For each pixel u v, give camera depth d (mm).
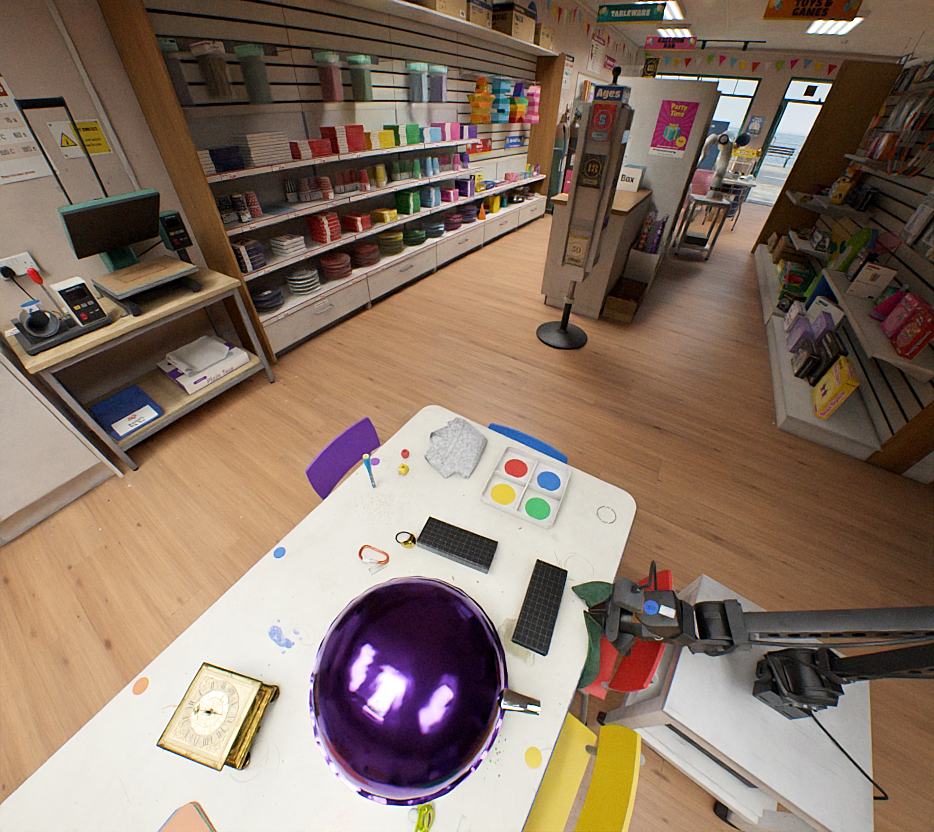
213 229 1872
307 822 507
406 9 2337
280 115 2155
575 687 657
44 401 1337
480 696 519
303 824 505
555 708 630
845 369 1815
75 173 1501
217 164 1768
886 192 2623
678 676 741
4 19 1142
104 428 1714
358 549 869
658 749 841
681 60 7319
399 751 457
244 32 1798
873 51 5514
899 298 1770
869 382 2063
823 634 461
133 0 1204
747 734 656
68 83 1360
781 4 3160
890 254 2296
